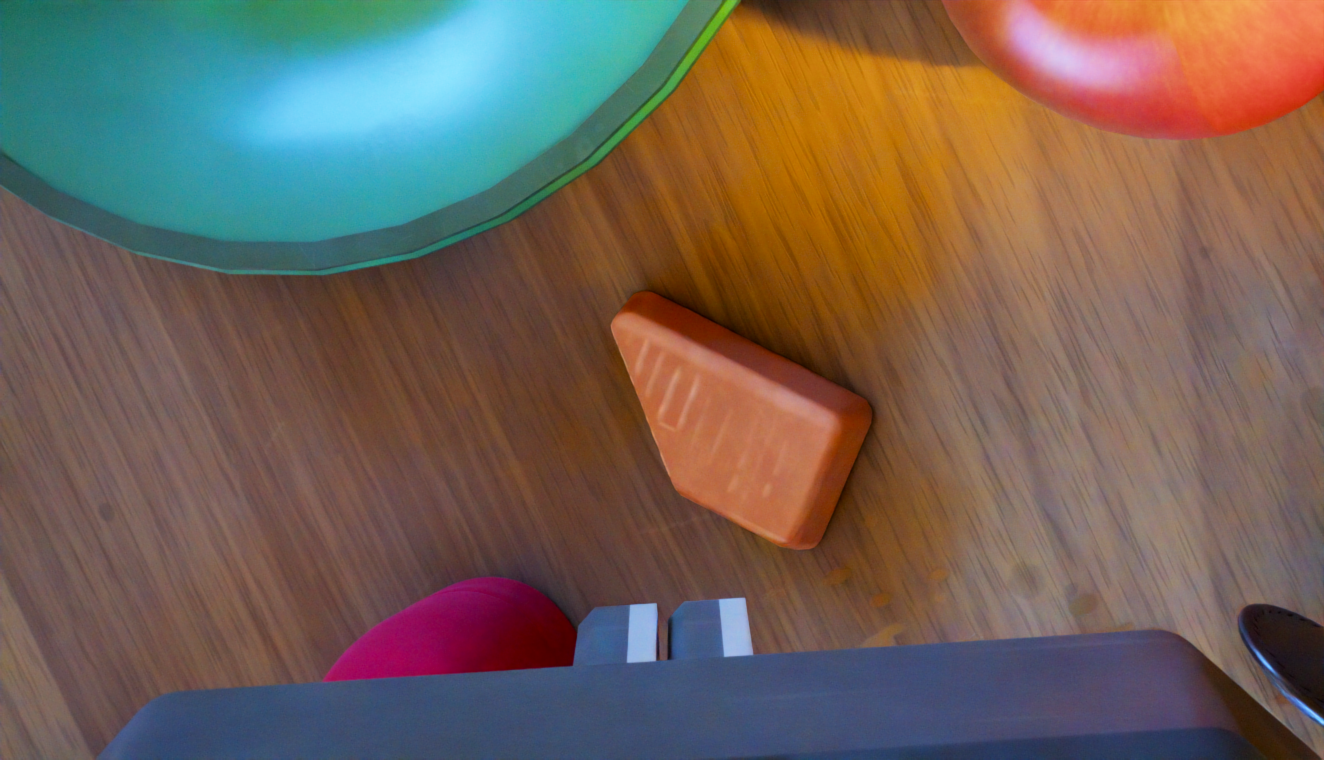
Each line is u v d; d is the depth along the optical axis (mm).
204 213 398
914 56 377
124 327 430
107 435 435
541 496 410
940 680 208
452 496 416
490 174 380
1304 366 366
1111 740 196
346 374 418
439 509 417
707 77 388
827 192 385
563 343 404
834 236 386
